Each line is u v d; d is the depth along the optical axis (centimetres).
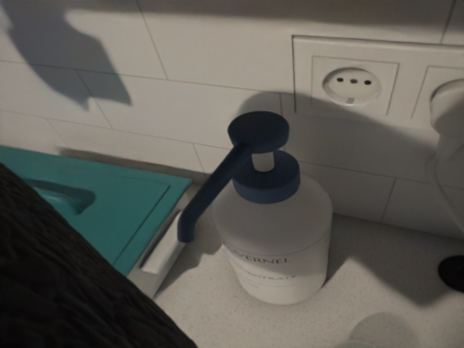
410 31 24.2
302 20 26.1
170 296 40.9
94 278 11.2
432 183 31.0
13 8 34.8
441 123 25.0
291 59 29.1
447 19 22.8
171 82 36.0
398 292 38.3
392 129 31.6
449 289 38.0
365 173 37.6
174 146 45.4
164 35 31.4
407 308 37.2
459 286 37.7
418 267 39.9
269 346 36.2
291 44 28.0
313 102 31.3
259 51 29.5
